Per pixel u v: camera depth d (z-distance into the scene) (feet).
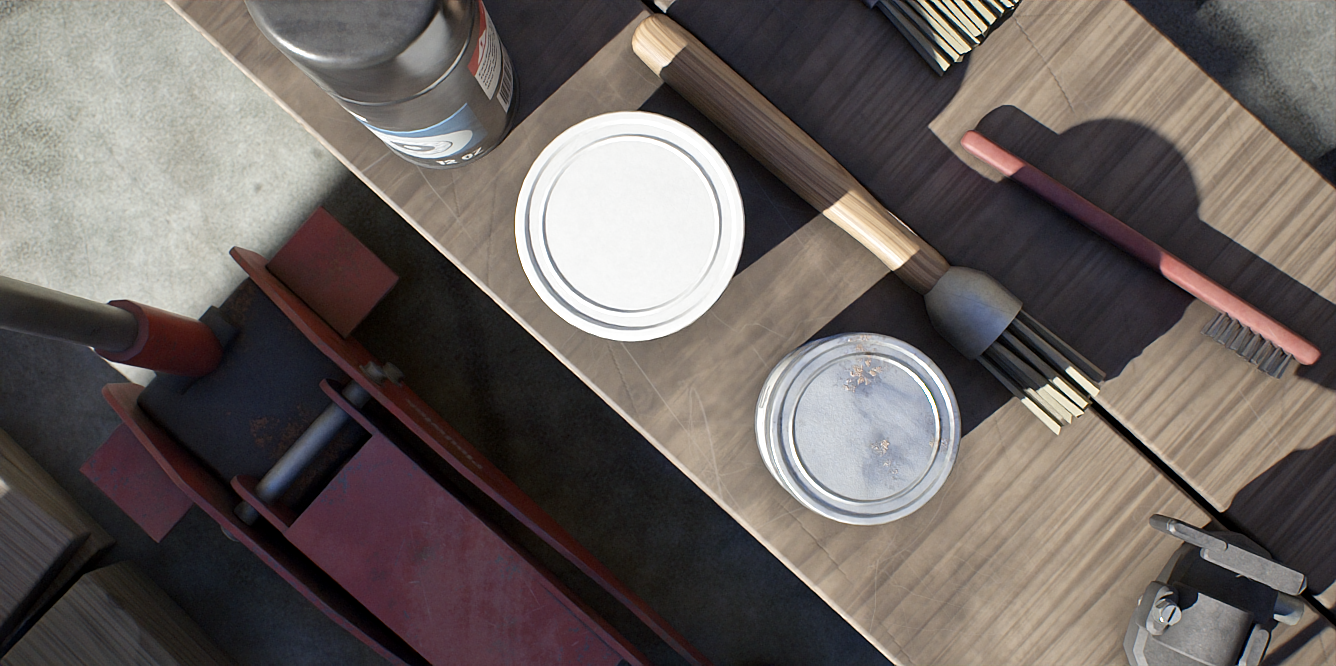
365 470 3.222
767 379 2.050
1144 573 2.049
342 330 3.444
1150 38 2.073
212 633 3.675
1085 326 2.060
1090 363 1.997
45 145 3.713
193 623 3.651
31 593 3.455
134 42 3.722
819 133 2.068
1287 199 2.066
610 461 3.690
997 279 2.062
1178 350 2.059
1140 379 2.058
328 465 3.365
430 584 3.245
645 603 3.583
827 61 2.071
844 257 2.063
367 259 3.449
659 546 3.683
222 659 3.611
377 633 3.327
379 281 3.448
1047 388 1.957
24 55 3.721
